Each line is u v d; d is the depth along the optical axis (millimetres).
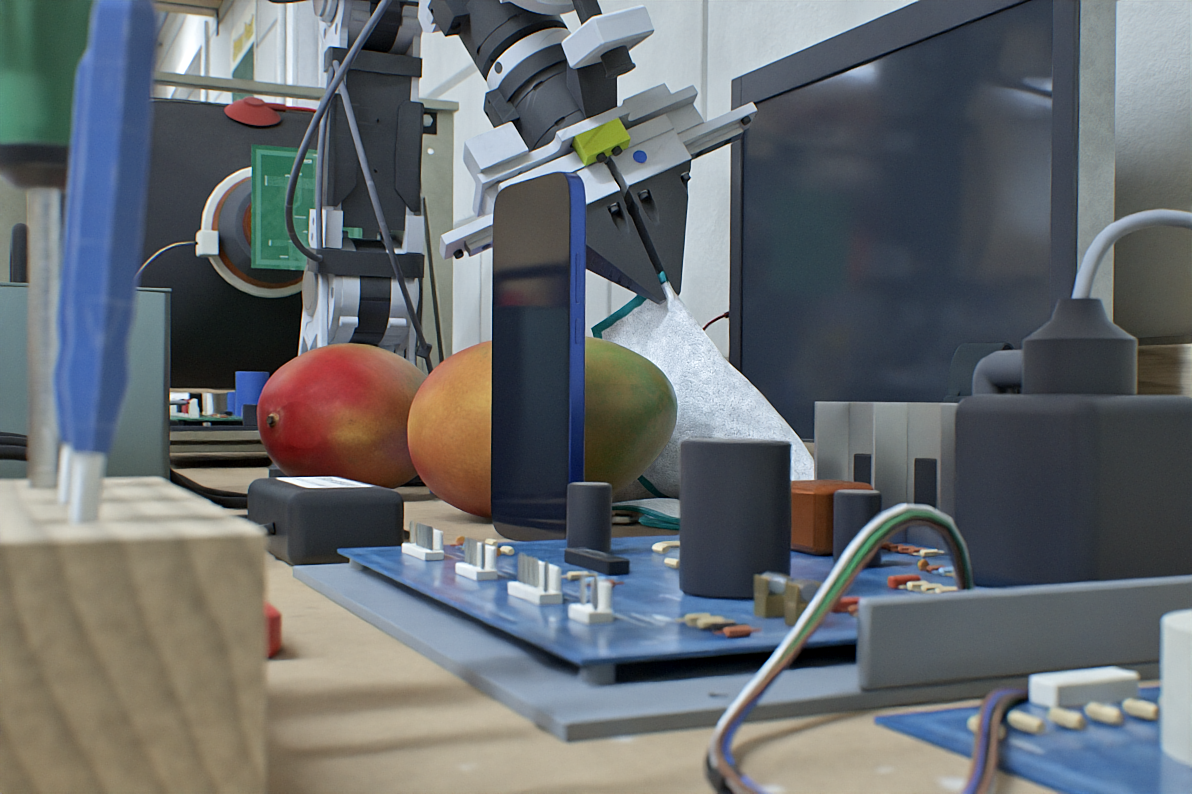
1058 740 260
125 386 201
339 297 1027
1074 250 727
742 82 1045
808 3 1173
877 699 291
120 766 180
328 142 1021
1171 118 811
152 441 743
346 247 1041
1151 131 825
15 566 175
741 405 729
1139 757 248
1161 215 399
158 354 744
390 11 1015
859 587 404
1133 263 838
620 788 231
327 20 1028
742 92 1045
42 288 270
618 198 749
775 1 1223
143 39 200
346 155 1023
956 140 818
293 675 323
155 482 289
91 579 179
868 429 553
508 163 742
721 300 1313
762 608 346
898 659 294
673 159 760
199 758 185
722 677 305
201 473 1142
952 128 822
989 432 398
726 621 331
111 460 735
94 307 197
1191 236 797
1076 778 234
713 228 1327
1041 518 378
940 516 329
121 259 199
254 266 1210
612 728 265
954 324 820
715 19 1324
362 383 831
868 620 290
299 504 516
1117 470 368
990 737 245
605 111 752
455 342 2068
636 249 752
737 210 1052
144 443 742
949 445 488
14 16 261
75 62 266
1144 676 323
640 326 778
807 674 309
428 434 692
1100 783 231
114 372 199
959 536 335
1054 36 738
